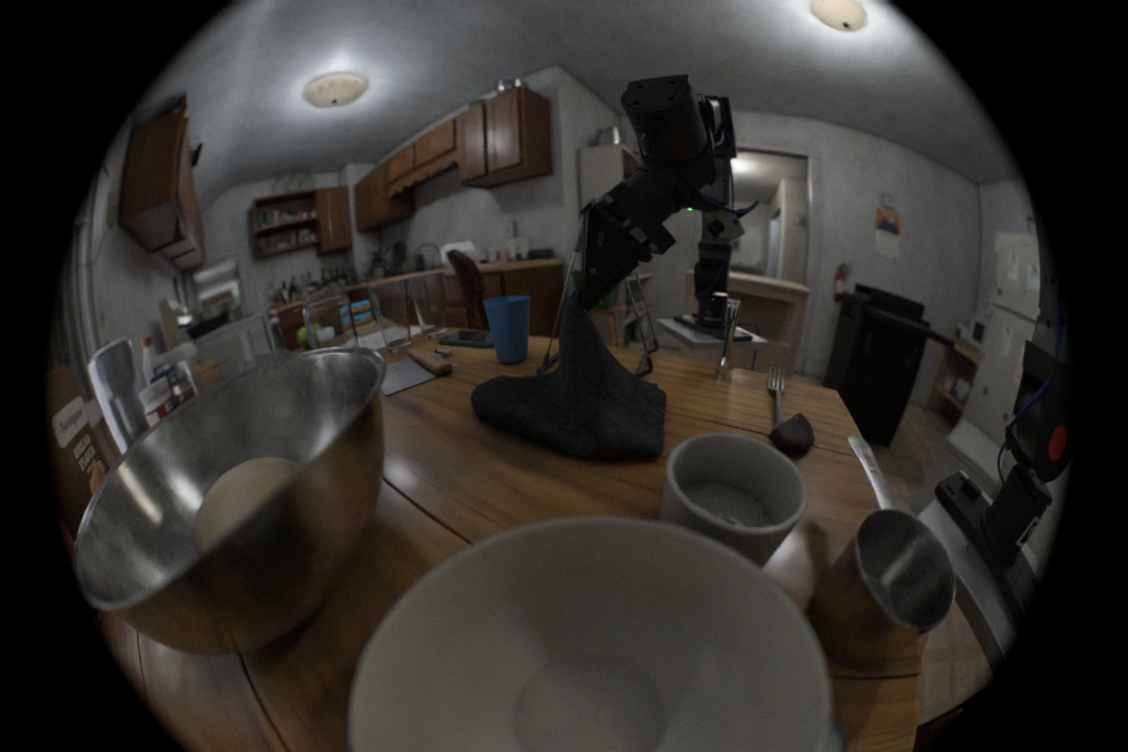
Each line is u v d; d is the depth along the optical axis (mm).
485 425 313
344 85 890
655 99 151
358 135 1734
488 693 87
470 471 247
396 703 58
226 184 1225
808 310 2063
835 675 67
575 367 282
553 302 2002
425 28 677
